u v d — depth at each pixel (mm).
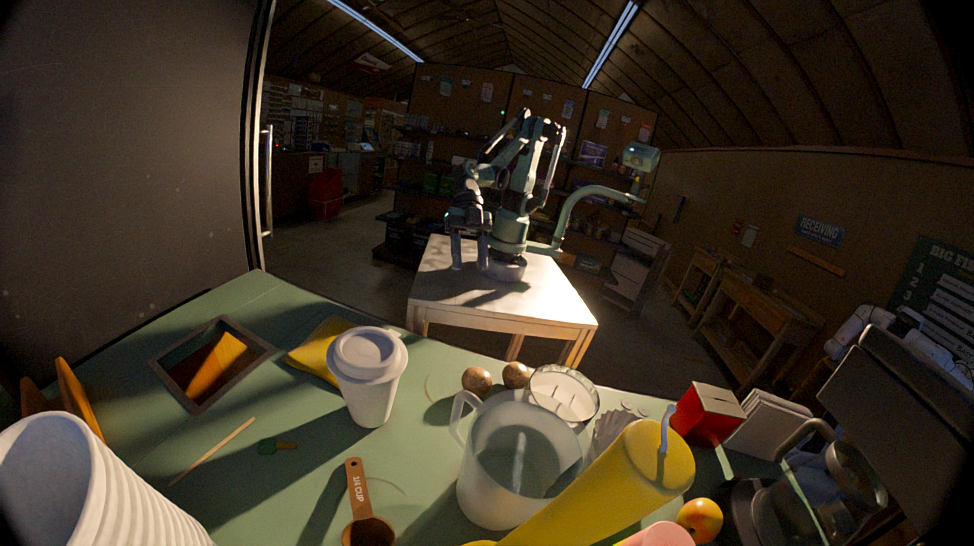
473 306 586
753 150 2293
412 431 322
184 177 386
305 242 2769
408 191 2442
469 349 1820
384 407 295
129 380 208
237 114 459
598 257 2599
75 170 164
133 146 257
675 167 4430
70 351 180
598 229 2223
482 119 2380
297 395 320
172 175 357
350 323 477
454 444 317
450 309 577
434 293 602
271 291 511
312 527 179
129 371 218
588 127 2186
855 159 925
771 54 1135
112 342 270
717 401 324
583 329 614
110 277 263
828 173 1226
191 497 146
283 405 298
